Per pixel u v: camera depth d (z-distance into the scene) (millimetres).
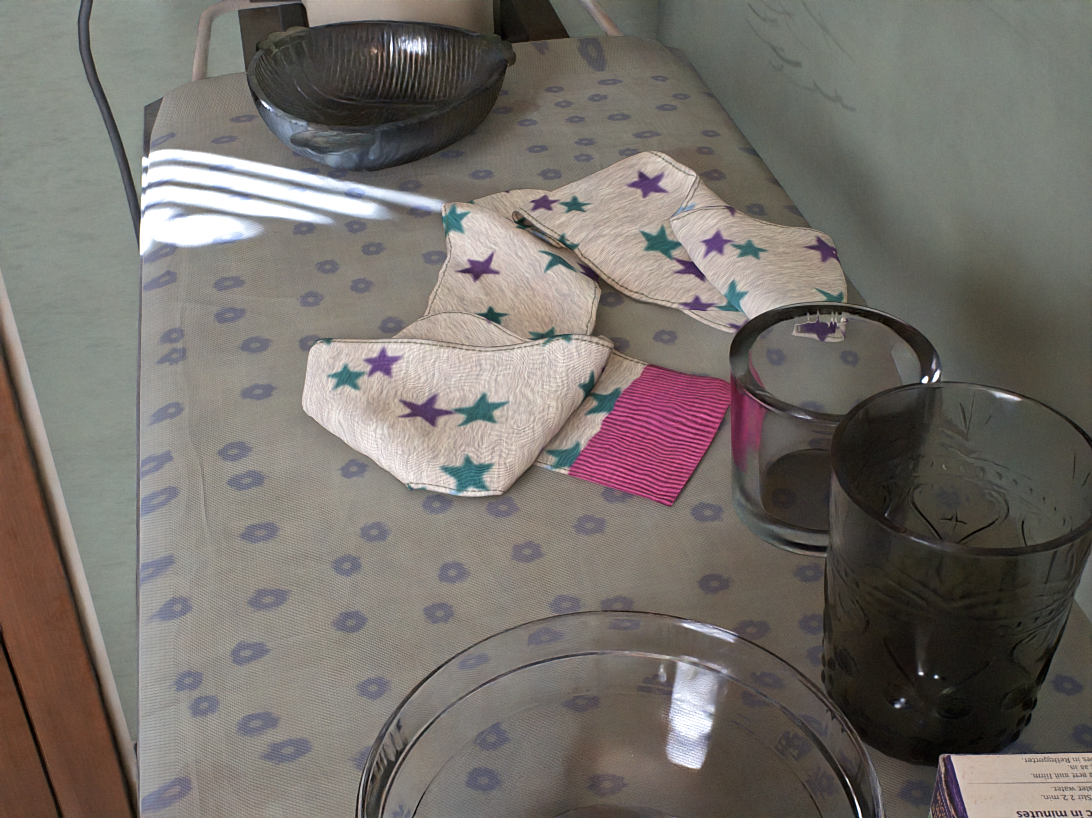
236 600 538
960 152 666
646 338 665
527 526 565
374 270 715
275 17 1007
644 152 762
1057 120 580
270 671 509
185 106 869
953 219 682
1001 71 619
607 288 698
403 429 590
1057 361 607
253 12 1015
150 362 668
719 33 985
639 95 865
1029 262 618
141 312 710
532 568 547
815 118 835
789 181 892
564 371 611
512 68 897
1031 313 622
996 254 646
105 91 1074
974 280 670
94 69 963
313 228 748
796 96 860
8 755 1442
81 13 939
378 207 764
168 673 514
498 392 612
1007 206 630
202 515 577
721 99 1001
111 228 1138
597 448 598
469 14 938
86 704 1402
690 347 659
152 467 608
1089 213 567
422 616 528
